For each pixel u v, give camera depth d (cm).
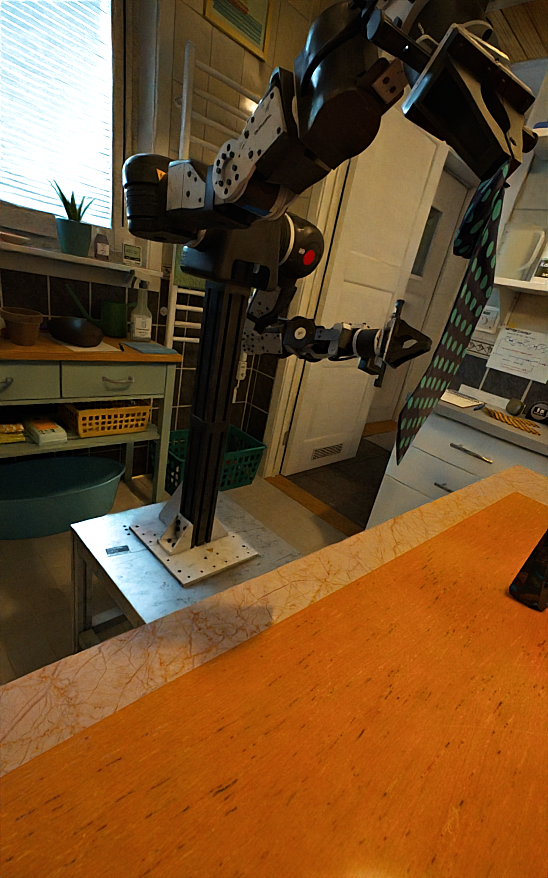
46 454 183.9
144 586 88.0
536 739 35.6
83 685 31.8
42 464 181.5
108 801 25.7
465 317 32.8
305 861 25.0
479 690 38.9
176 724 30.5
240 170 46.1
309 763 29.9
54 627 129.8
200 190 52.4
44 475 183.7
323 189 189.1
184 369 213.1
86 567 105.6
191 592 89.2
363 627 43.2
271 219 53.5
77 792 25.8
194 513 96.4
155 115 156.2
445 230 348.2
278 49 176.9
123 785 26.5
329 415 264.5
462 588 52.8
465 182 332.8
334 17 38.1
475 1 30.2
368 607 46.1
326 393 251.7
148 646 36.1
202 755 29.0
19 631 126.2
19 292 151.5
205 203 51.7
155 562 95.4
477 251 29.4
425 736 33.6
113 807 25.4
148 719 30.4
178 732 30.0
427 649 42.2
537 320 139.3
